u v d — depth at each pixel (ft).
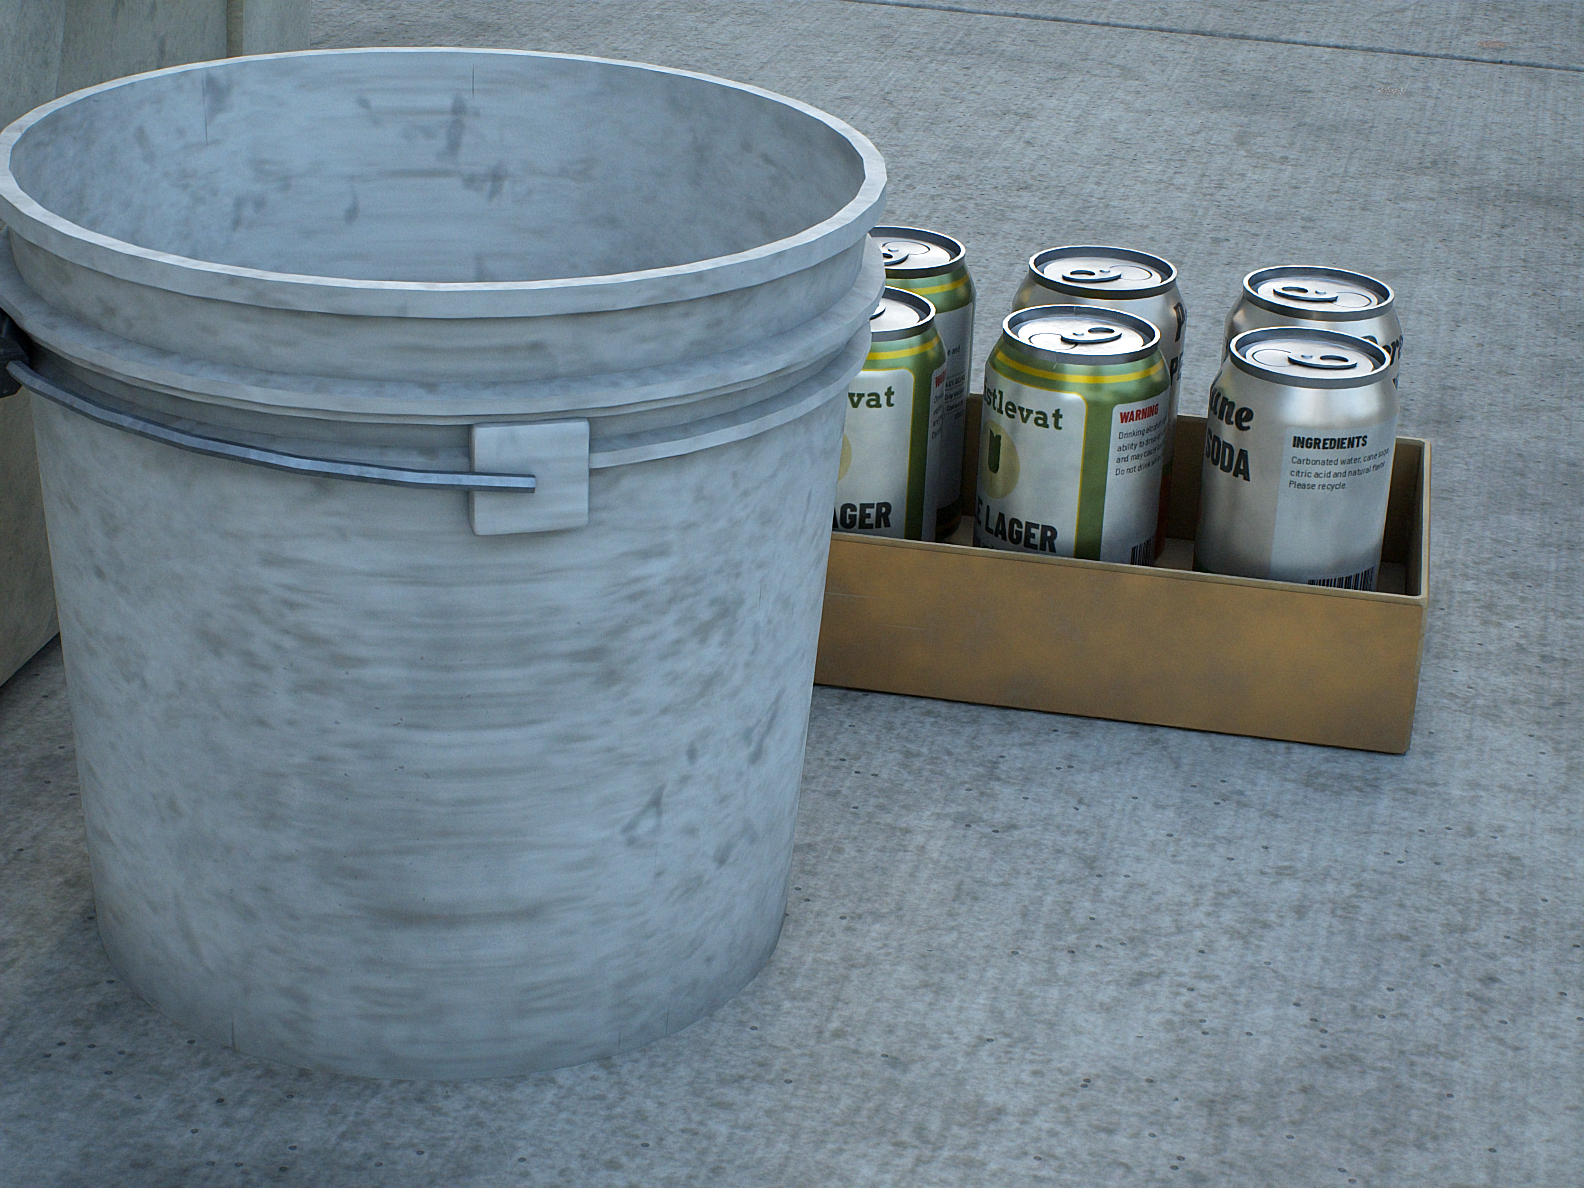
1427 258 5.388
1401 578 3.993
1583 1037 3.018
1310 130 6.157
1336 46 6.856
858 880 3.250
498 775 2.728
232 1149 2.750
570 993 2.859
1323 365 3.537
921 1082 2.896
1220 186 5.756
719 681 2.809
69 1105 2.804
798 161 3.079
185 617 2.707
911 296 3.697
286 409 2.552
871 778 3.468
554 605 2.667
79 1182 2.694
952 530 3.964
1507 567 4.111
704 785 2.849
